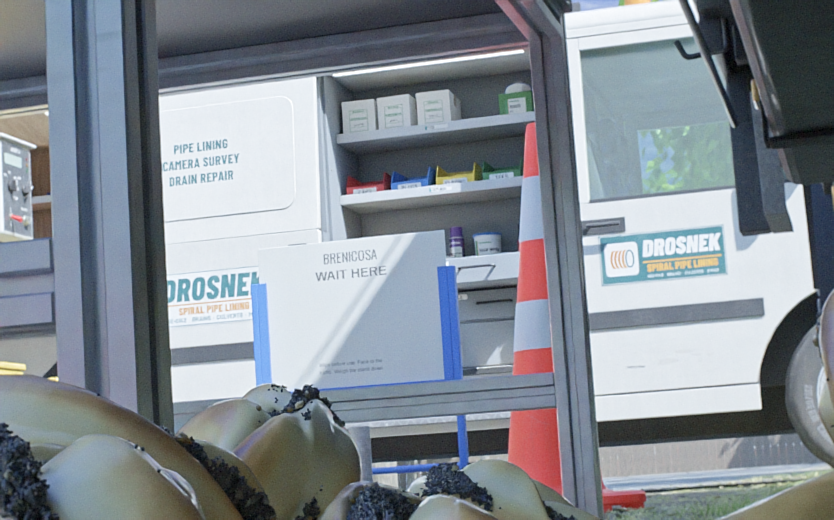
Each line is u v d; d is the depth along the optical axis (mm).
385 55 2477
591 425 2340
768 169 3338
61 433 419
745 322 6808
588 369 2354
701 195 6909
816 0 1168
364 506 431
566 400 2352
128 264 917
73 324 922
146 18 965
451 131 7524
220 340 7337
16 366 4473
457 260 6970
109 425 421
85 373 917
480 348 7211
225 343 7323
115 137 927
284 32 2474
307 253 5432
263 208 7355
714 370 6820
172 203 7477
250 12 2361
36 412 422
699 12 2925
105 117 930
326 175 7478
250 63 2544
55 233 930
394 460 8315
